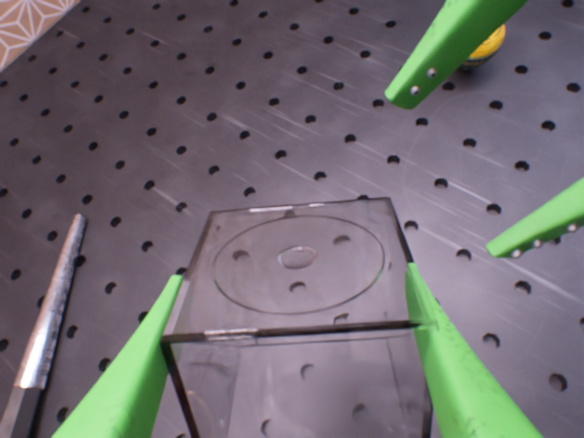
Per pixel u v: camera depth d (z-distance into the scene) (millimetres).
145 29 586
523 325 341
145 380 114
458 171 408
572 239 362
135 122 515
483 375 106
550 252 361
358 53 495
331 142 450
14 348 418
